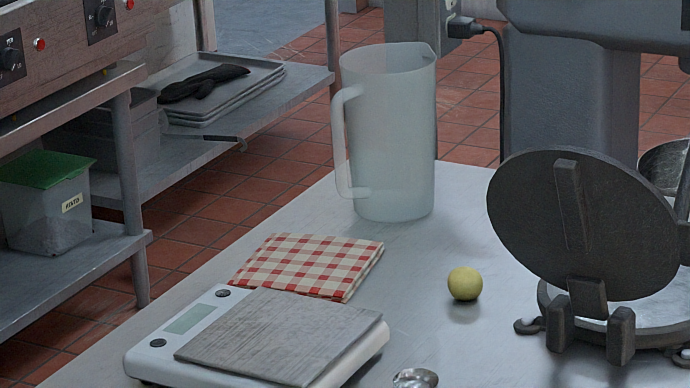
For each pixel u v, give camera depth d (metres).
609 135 2.300
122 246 3.653
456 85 5.158
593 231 1.531
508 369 1.635
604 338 1.639
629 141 2.378
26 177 3.571
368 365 1.657
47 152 3.709
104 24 3.311
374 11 5.982
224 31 5.844
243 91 4.425
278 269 1.849
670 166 2.415
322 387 1.558
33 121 3.254
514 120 2.338
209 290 1.751
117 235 3.711
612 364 1.605
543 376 1.618
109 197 3.875
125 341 1.735
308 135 4.807
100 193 3.902
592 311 1.599
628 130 2.365
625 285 1.567
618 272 1.558
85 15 3.283
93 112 3.960
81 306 3.819
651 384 1.593
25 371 3.536
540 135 2.325
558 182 1.488
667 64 5.241
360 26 5.814
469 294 1.768
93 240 3.692
